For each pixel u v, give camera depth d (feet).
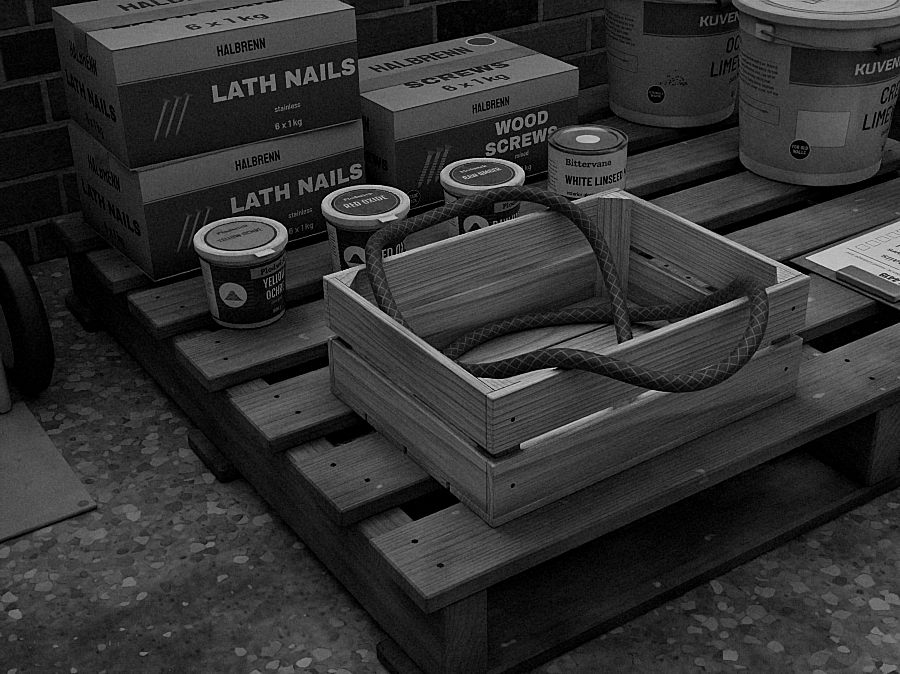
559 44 8.061
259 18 5.331
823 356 4.775
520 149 6.268
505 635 4.081
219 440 4.984
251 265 4.891
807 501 4.665
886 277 5.304
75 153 5.791
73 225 5.967
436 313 4.719
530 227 4.818
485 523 3.932
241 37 5.231
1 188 6.461
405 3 7.330
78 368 5.765
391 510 4.109
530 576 4.330
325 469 4.200
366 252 4.450
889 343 4.850
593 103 7.325
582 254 5.056
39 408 5.474
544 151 6.368
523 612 4.174
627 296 5.133
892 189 6.145
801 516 4.588
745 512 4.615
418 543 3.853
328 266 5.531
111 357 5.846
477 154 6.129
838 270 5.296
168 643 4.190
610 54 6.989
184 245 5.446
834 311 5.082
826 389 4.572
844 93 5.912
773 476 4.805
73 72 5.499
